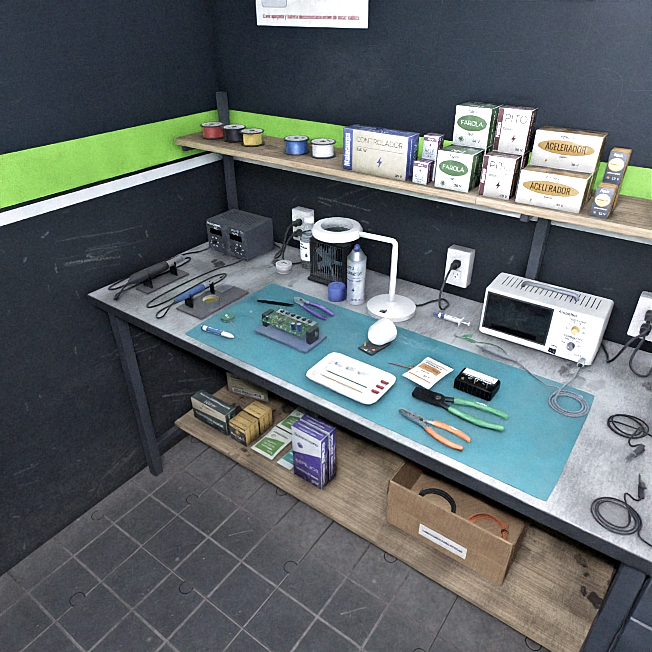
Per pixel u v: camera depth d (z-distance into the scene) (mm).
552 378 1333
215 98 1932
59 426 1824
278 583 1788
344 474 1972
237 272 1857
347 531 1959
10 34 1346
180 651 1607
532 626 1496
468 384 1267
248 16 1724
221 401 2163
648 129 1222
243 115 1919
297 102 1758
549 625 1498
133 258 1857
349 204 1813
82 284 1727
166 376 2167
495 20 1309
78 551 1900
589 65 1235
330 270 1779
